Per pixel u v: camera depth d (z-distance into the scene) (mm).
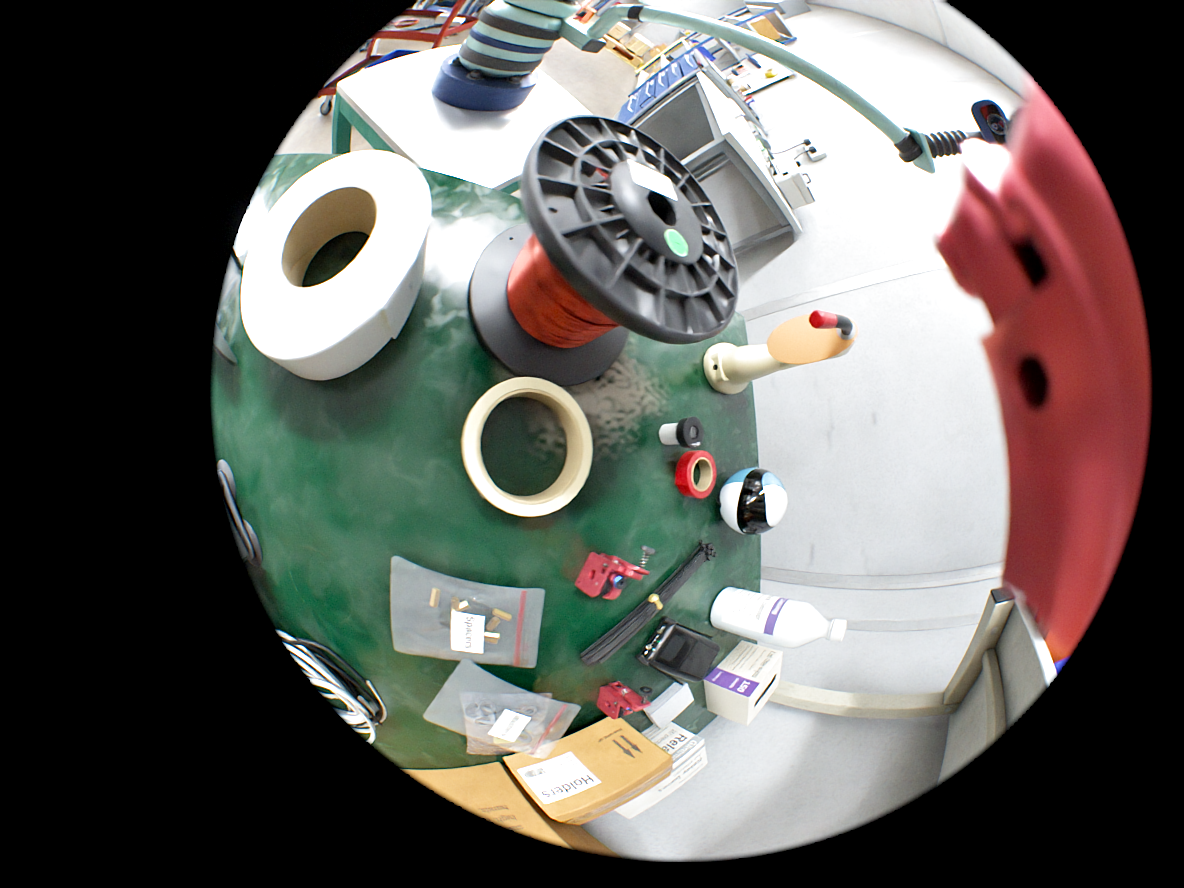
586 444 202
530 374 187
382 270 75
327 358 54
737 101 877
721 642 313
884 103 594
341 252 65
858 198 815
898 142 150
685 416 336
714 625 298
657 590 246
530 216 79
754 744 178
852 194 831
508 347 175
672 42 2567
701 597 300
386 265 76
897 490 688
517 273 156
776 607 267
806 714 227
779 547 942
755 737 197
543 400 197
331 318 51
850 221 850
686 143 1198
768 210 1120
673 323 133
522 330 185
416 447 120
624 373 272
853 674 298
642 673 200
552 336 185
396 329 107
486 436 162
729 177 1301
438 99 99
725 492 338
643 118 995
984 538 411
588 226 93
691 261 145
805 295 987
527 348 188
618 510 239
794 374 1002
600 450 237
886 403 757
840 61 669
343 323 58
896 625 401
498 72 116
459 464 142
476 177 180
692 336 133
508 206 185
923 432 655
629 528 243
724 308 178
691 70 743
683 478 296
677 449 315
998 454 442
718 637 310
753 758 141
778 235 1081
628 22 1836
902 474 686
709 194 1394
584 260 97
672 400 322
